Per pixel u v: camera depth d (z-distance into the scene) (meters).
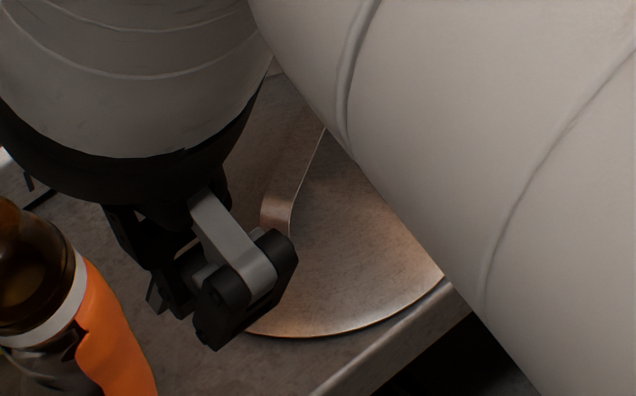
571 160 0.152
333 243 0.876
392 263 0.869
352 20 0.172
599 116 0.150
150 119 0.358
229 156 0.921
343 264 0.868
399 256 0.872
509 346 0.172
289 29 0.183
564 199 0.153
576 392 0.160
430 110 0.165
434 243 0.176
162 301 0.516
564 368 0.160
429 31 0.163
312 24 0.178
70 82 0.345
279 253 0.444
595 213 0.151
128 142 0.372
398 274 0.866
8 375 0.862
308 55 0.182
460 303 0.889
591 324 0.154
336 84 0.179
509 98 0.157
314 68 0.182
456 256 0.171
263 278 0.443
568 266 0.154
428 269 0.869
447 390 1.601
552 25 0.154
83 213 0.926
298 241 0.878
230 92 0.364
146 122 0.359
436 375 1.613
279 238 0.445
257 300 0.464
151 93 0.346
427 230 0.175
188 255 0.498
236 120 0.400
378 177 0.182
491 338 1.634
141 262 0.475
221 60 0.344
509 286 0.163
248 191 0.903
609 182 0.150
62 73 0.343
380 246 0.874
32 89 0.357
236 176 0.911
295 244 0.877
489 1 0.158
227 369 0.852
